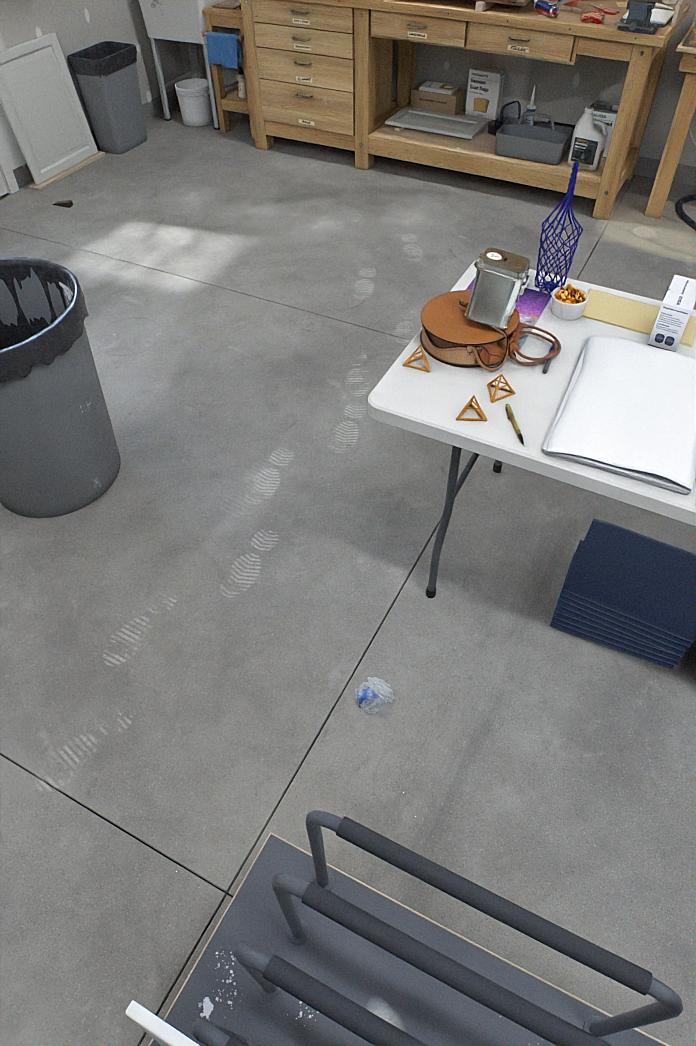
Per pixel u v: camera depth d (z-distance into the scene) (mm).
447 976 938
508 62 4028
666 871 1597
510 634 2029
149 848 1645
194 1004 1321
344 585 2150
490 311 1595
